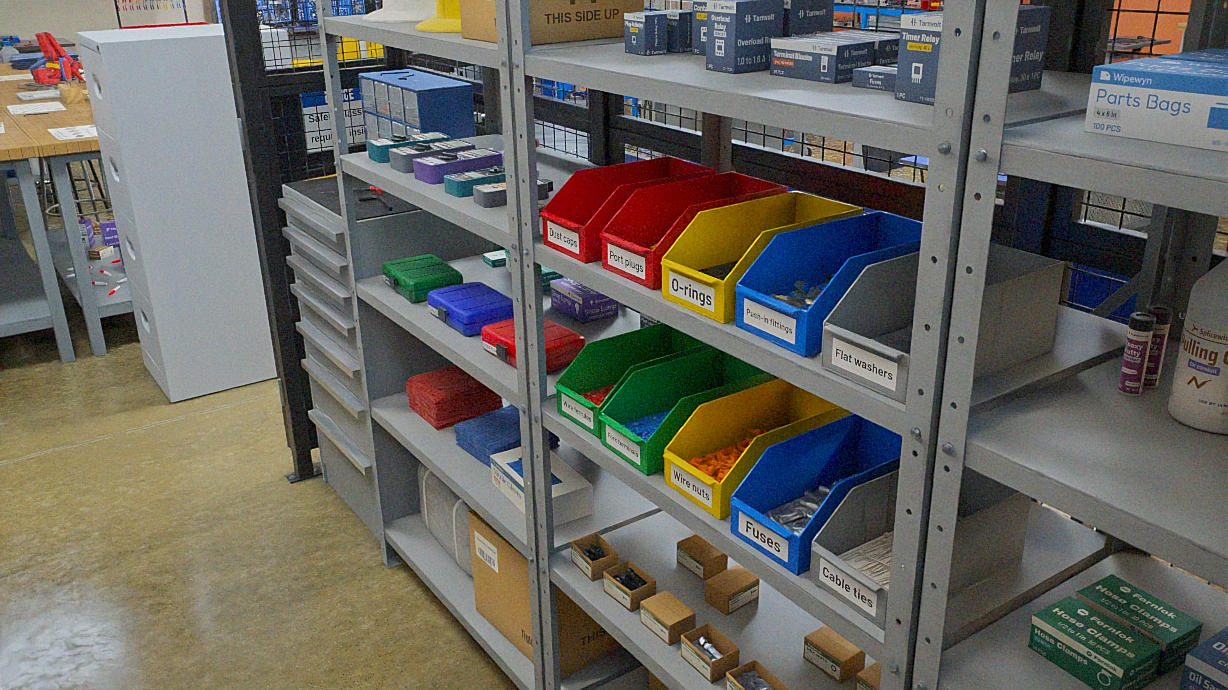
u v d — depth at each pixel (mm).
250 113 2969
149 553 3023
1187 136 945
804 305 1400
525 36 1720
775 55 1412
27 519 3211
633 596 1904
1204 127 932
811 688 1720
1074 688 1220
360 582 2870
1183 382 1124
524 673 2332
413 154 2333
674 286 1510
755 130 5482
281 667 2550
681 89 1378
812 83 1350
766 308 1366
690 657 1770
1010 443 1104
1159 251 1321
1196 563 933
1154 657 1211
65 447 3649
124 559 2998
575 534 2160
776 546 1452
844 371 1261
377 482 2838
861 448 1652
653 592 1935
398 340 2816
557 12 1820
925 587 1210
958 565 1365
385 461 2905
